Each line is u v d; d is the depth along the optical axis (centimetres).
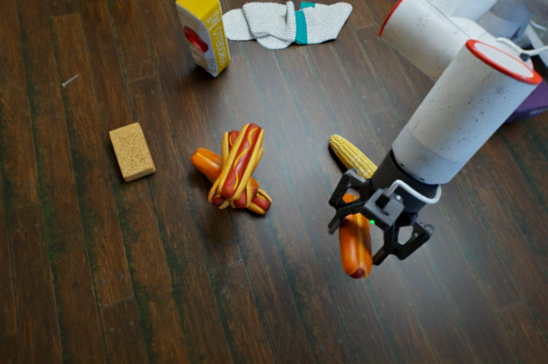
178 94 86.3
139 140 78.7
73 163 79.5
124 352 67.5
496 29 88.6
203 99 86.1
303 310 71.2
